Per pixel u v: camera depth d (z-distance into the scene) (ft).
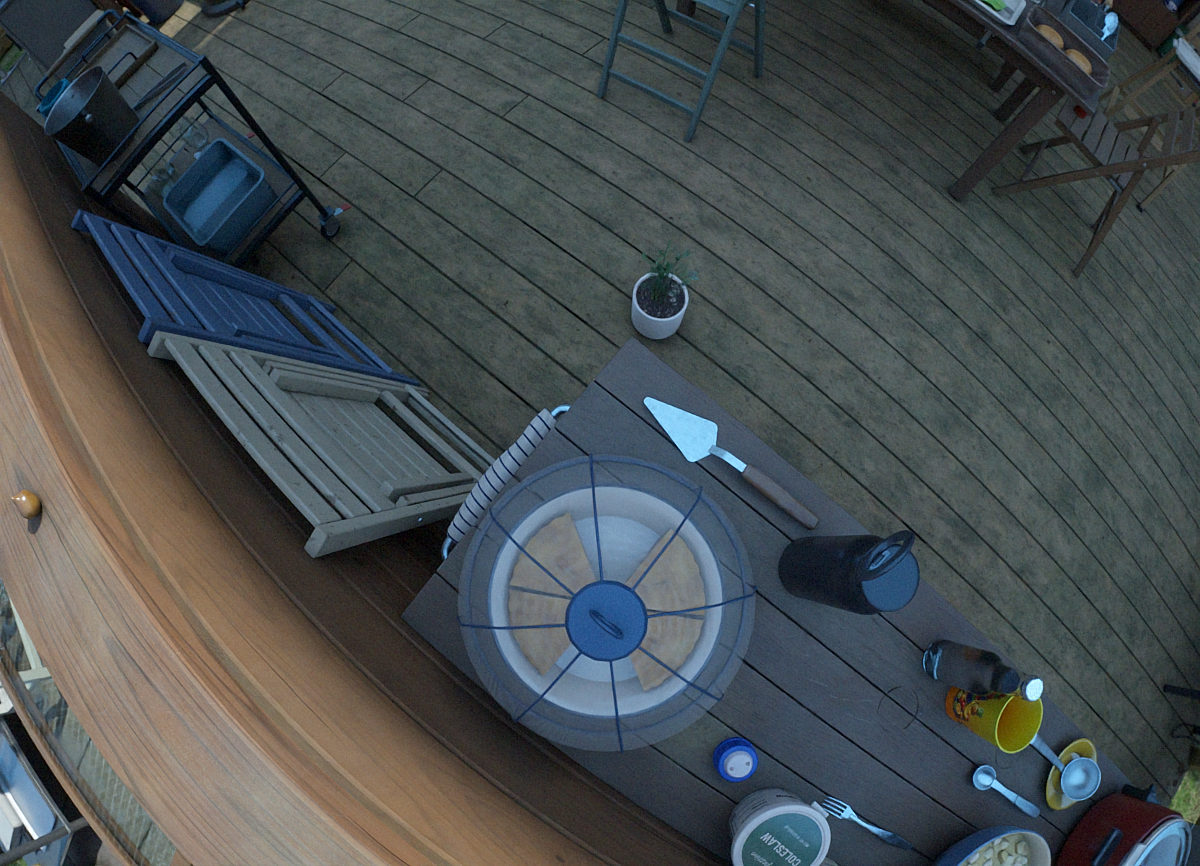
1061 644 4.833
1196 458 5.237
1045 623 4.866
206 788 0.747
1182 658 4.808
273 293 3.977
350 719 1.192
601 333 5.180
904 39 6.031
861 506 5.003
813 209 5.459
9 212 1.358
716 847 1.931
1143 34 6.568
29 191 1.729
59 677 0.755
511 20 5.817
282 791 0.758
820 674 2.049
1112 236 5.685
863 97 5.769
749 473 2.078
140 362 1.804
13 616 4.449
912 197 5.549
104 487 1.059
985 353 5.288
